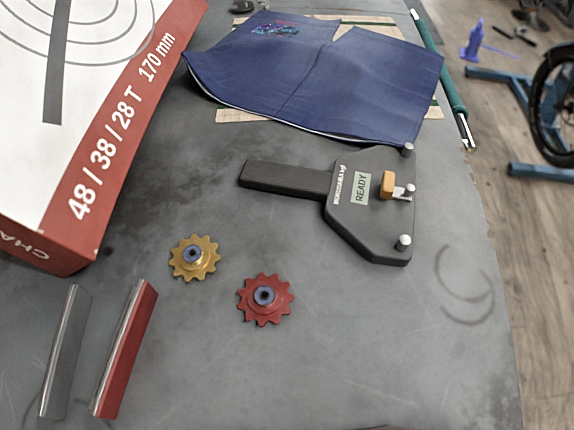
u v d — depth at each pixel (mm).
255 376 227
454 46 2134
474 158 1548
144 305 238
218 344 240
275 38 438
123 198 314
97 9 282
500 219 1356
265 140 346
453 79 1905
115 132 269
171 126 365
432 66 413
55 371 203
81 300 242
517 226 1334
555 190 1433
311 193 295
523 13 2496
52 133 223
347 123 341
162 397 219
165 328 247
